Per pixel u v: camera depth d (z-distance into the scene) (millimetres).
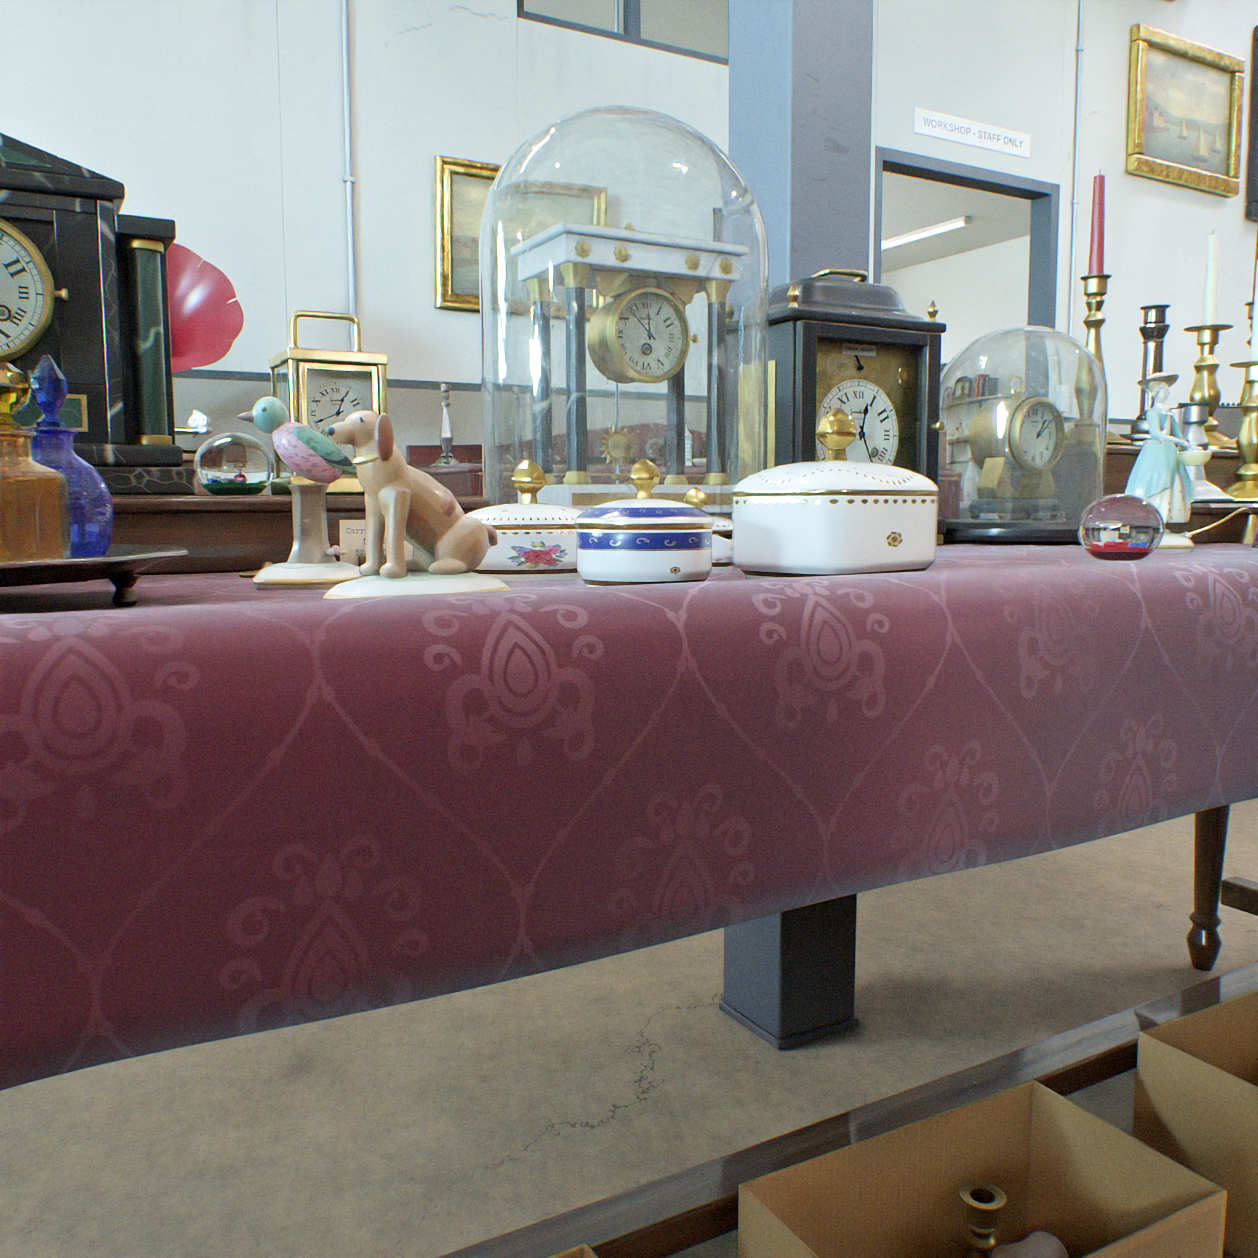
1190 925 2080
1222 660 750
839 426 705
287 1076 1548
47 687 400
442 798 471
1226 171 4851
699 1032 1675
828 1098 1484
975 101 4102
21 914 398
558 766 499
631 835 526
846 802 589
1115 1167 1059
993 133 4156
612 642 516
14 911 397
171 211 2787
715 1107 1464
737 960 1704
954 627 622
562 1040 1652
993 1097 1119
